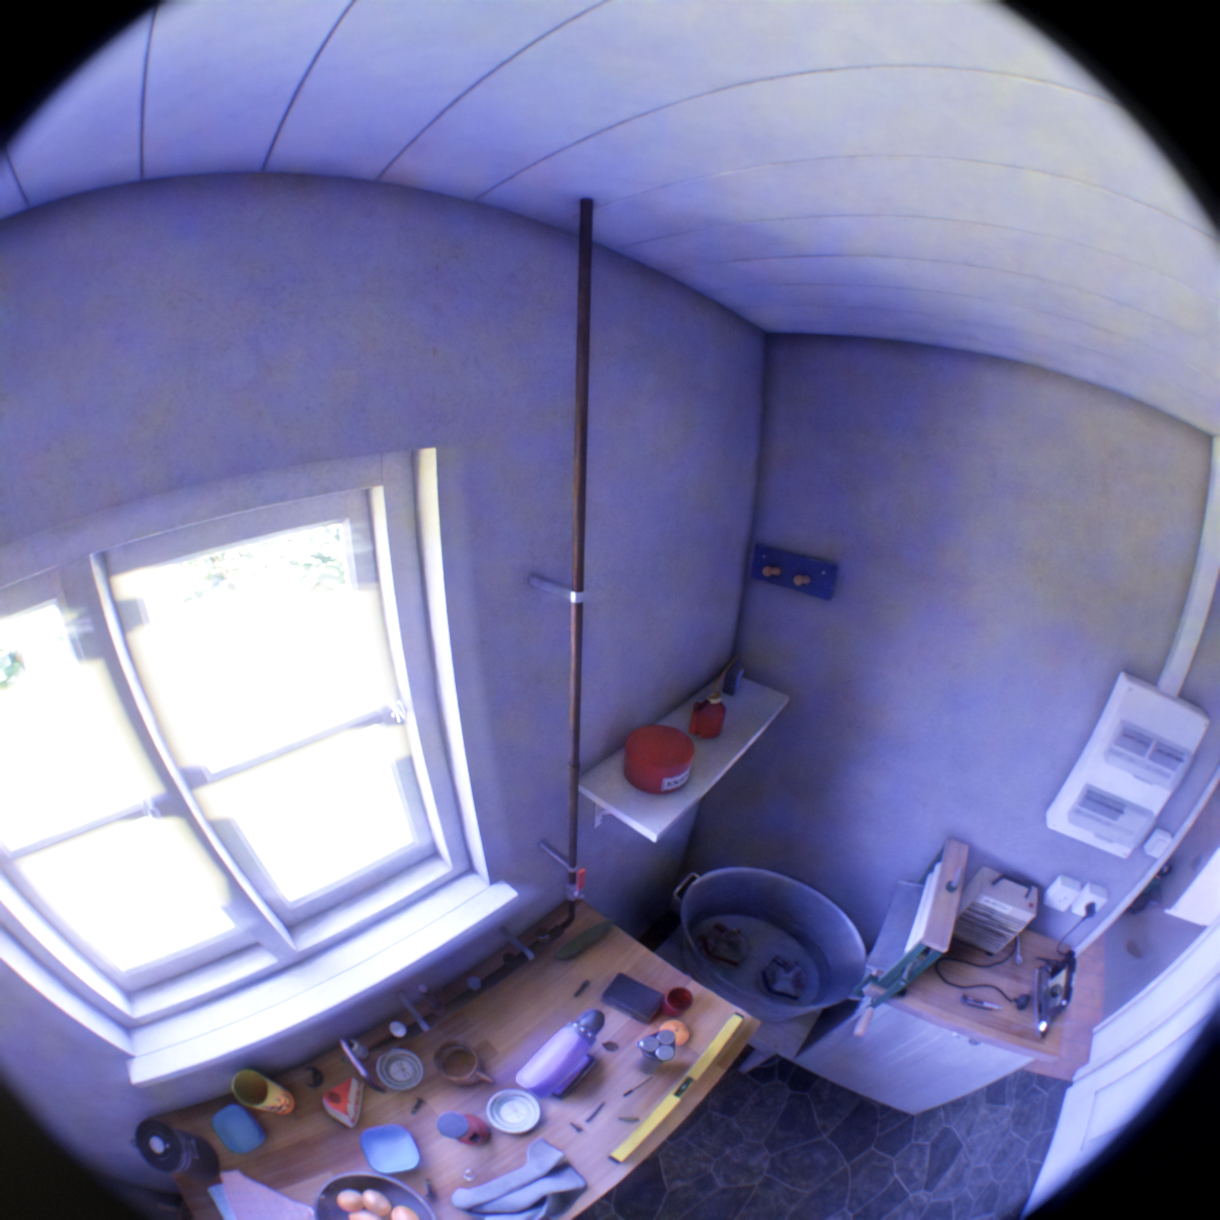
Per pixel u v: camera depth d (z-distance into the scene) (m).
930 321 0.520
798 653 1.087
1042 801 0.642
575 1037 0.509
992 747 0.743
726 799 1.380
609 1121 0.473
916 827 0.916
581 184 0.327
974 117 0.080
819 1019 1.047
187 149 0.117
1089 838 0.498
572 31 0.108
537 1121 0.470
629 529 0.729
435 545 0.500
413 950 0.598
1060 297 0.234
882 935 0.779
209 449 0.282
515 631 0.615
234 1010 0.395
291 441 0.337
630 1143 0.406
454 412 0.449
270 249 0.246
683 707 1.063
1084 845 0.538
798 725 1.133
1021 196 0.129
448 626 0.532
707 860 1.514
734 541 1.033
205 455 0.281
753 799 1.301
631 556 0.754
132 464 0.233
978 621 0.734
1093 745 0.516
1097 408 0.409
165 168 0.122
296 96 0.120
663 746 0.825
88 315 0.150
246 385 0.287
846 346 0.774
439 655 0.572
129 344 0.192
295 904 0.567
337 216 0.271
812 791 1.141
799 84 0.128
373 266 0.322
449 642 0.540
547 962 0.820
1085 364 0.351
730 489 0.947
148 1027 0.281
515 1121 0.462
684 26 0.096
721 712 0.929
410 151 0.236
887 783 0.967
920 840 0.910
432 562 0.516
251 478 0.363
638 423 0.667
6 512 0.145
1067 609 0.568
